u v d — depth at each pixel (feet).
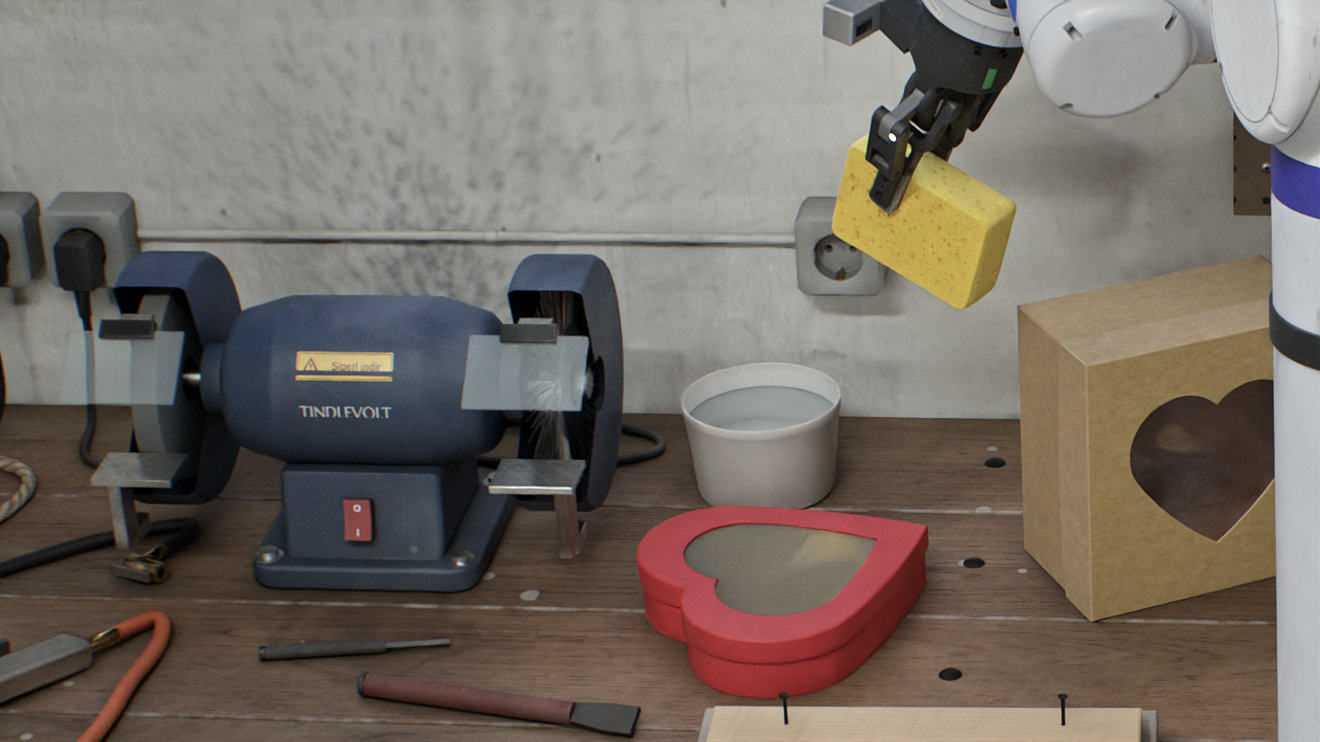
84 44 9.105
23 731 8.032
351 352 8.411
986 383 9.378
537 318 8.286
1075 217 9.150
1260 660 8.247
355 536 8.548
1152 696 8.111
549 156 9.164
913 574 8.474
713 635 8.083
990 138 9.065
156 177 9.260
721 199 9.187
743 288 9.297
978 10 7.650
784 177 9.148
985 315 9.290
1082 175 9.096
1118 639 8.343
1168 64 7.259
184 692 8.181
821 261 9.152
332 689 8.186
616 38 9.006
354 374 8.402
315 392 8.412
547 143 9.148
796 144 9.105
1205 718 8.022
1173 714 8.040
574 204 9.221
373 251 9.317
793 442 8.813
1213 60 7.386
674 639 8.372
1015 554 8.716
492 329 8.514
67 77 9.149
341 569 8.568
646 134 9.119
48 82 9.158
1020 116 9.033
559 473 8.311
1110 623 8.410
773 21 8.959
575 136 9.134
